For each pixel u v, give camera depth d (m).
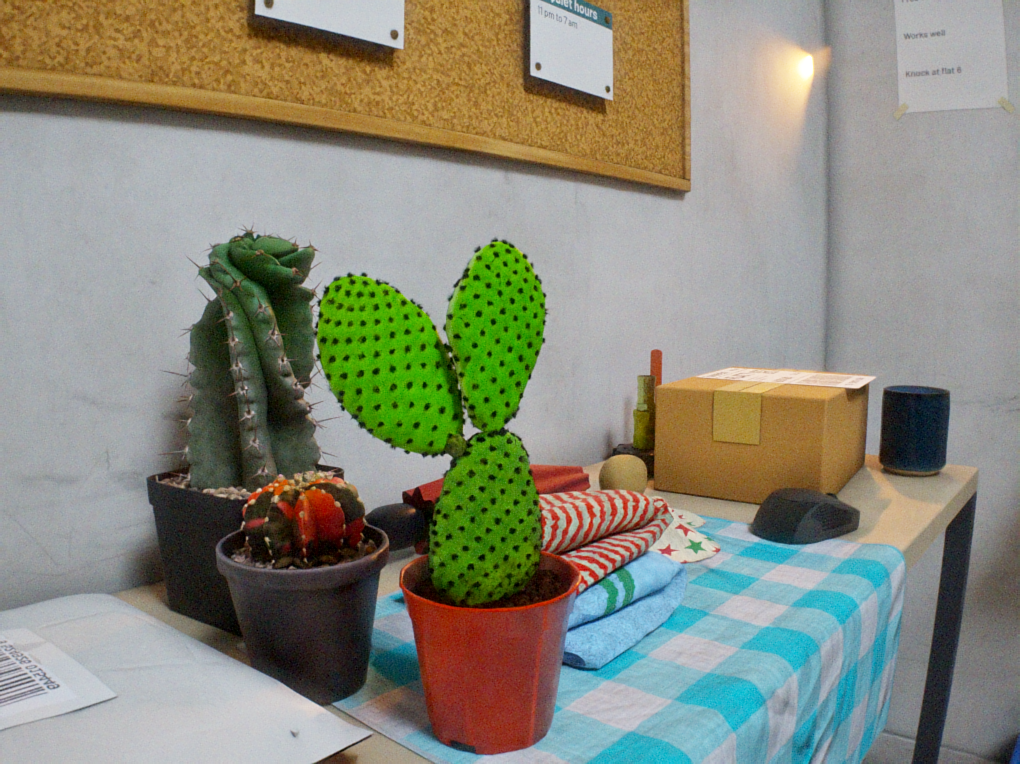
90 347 0.509
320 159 0.642
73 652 0.329
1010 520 1.349
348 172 0.665
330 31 0.627
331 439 0.672
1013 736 1.346
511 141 0.805
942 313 1.411
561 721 0.377
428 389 0.343
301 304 0.501
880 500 0.772
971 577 1.401
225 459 0.491
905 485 0.829
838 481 0.792
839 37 1.485
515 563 0.365
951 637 0.906
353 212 0.672
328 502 0.399
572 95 0.876
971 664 1.403
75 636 0.349
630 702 0.394
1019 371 1.325
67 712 0.279
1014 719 1.345
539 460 0.888
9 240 0.460
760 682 0.409
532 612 0.332
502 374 0.355
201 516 0.462
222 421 0.493
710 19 1.128
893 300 1.471
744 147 1.230
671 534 0.635
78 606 0.388
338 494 0.409
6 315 0.462
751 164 1.253
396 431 0.338
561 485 0.709
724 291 1.202
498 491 0.355
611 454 0.996
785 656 0.437
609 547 0.487
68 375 0.498
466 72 0.749
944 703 0.913
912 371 1.457
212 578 0.470
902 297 1.459
